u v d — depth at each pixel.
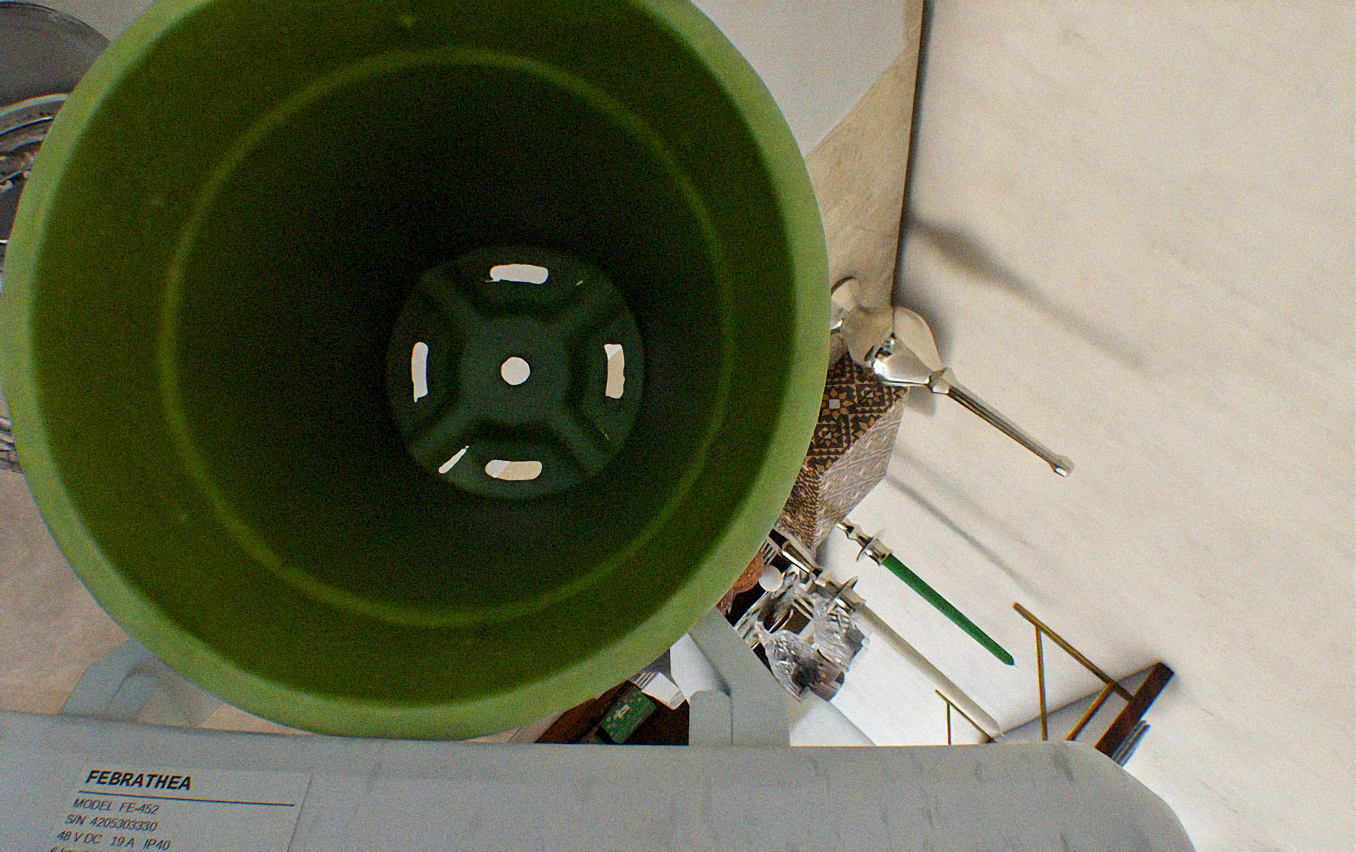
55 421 0.108
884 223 0.659
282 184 0.147
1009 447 0.850
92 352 0.117
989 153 0.567
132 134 0.115
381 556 0.153
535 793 0.095
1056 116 0.497
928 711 2.272
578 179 0.170
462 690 0.110
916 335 0.634
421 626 0.132
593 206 0.179
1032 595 1.091
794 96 0.455
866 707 3.197
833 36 0.445
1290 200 0.410
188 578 0.116
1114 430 0.687
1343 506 0.531
